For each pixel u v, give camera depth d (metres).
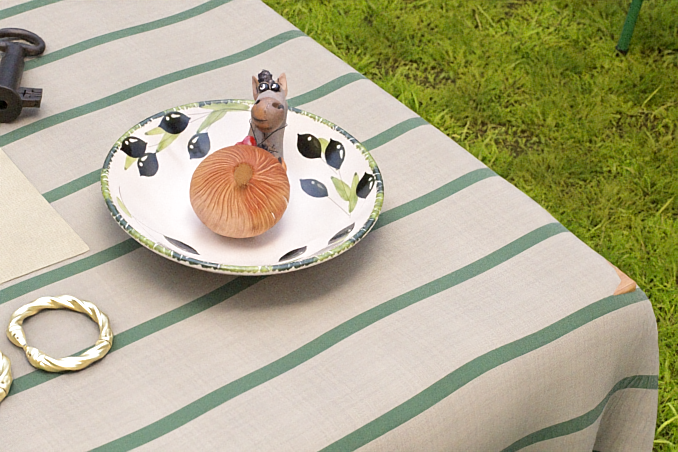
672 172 2.624
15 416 1.027
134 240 1.189
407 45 2.902
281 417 1.045
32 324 1.101
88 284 1.142
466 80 2.805
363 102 1.366
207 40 1.435
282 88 1.208
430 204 1.261
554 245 1.227
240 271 1.104
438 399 1.082
